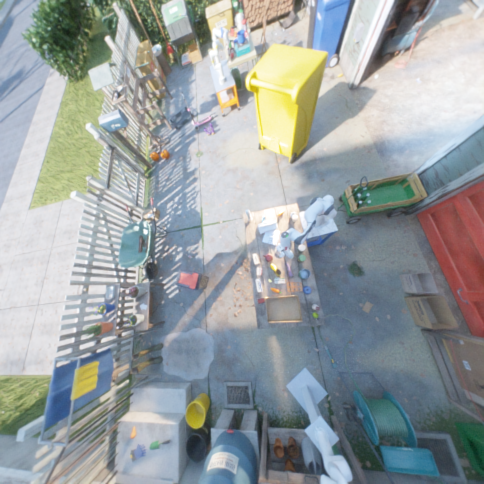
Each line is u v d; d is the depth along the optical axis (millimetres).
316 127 3130
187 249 3083
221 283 2765
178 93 4395
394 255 2296
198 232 3128
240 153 3388
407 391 1915
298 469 1781
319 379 2131
